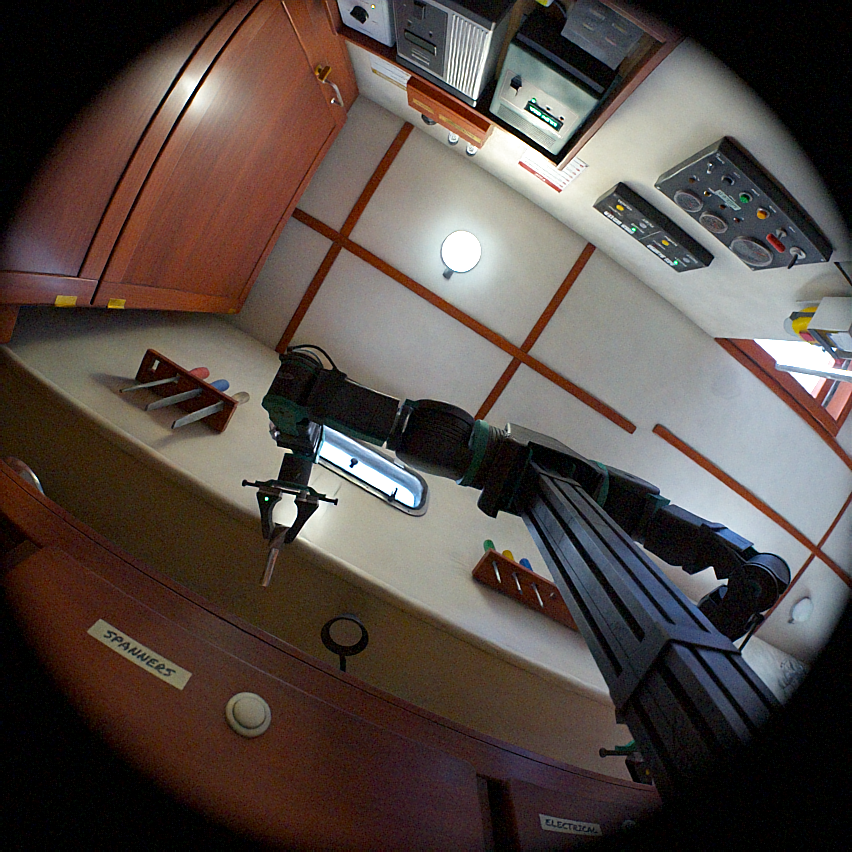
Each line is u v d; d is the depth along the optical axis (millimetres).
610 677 249
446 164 1218
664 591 280
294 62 752
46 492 731
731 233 729
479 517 1182
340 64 930
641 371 1355
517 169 1100
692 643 216
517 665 800
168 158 615
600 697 825
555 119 671
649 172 769
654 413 1386
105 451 712
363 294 1300
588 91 561
